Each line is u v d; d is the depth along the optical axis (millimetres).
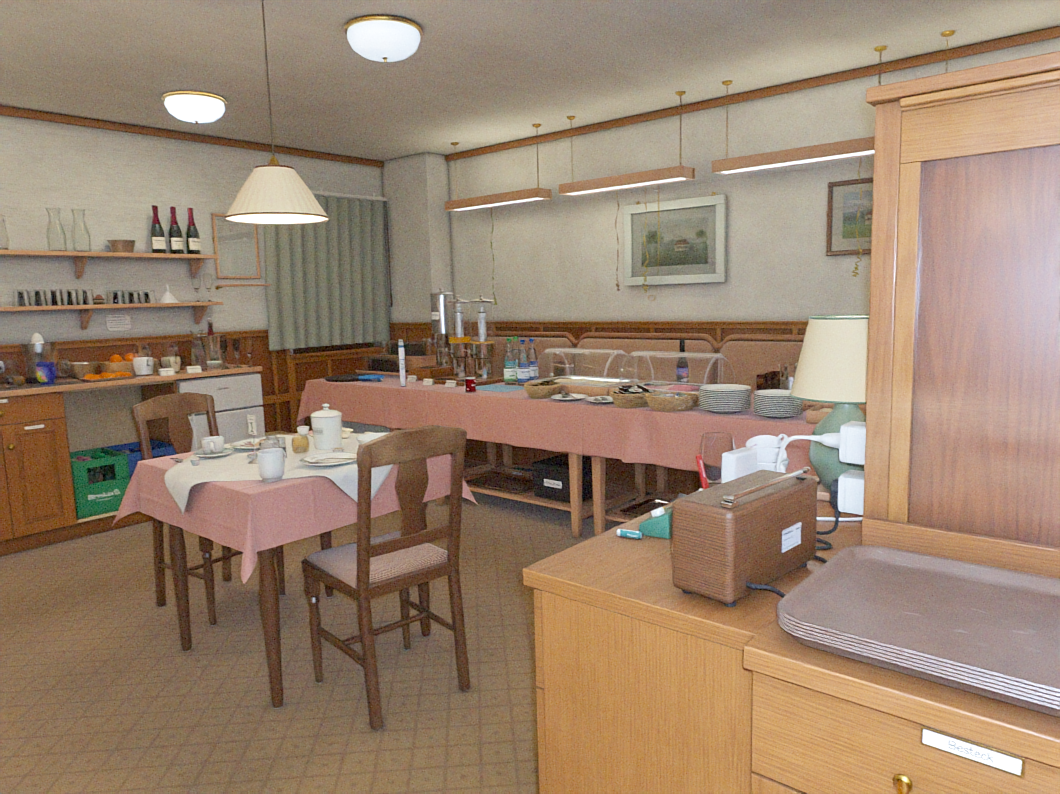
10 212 4405
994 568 1056
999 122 1092
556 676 1253
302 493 2389
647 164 5012
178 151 5116
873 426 1256
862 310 4228
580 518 4087
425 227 6146
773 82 4305
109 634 3048
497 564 3717
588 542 1395
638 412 3665
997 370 1144
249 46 3448
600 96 4500
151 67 3709
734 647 1026
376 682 2309
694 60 3852
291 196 2595
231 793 2034
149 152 4973
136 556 3994
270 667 2429
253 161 5532
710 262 4781
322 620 3123
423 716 2382
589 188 4870
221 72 3821
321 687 2580
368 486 2207
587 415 3871
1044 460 1118
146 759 2198
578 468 4037
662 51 3693
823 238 4322
